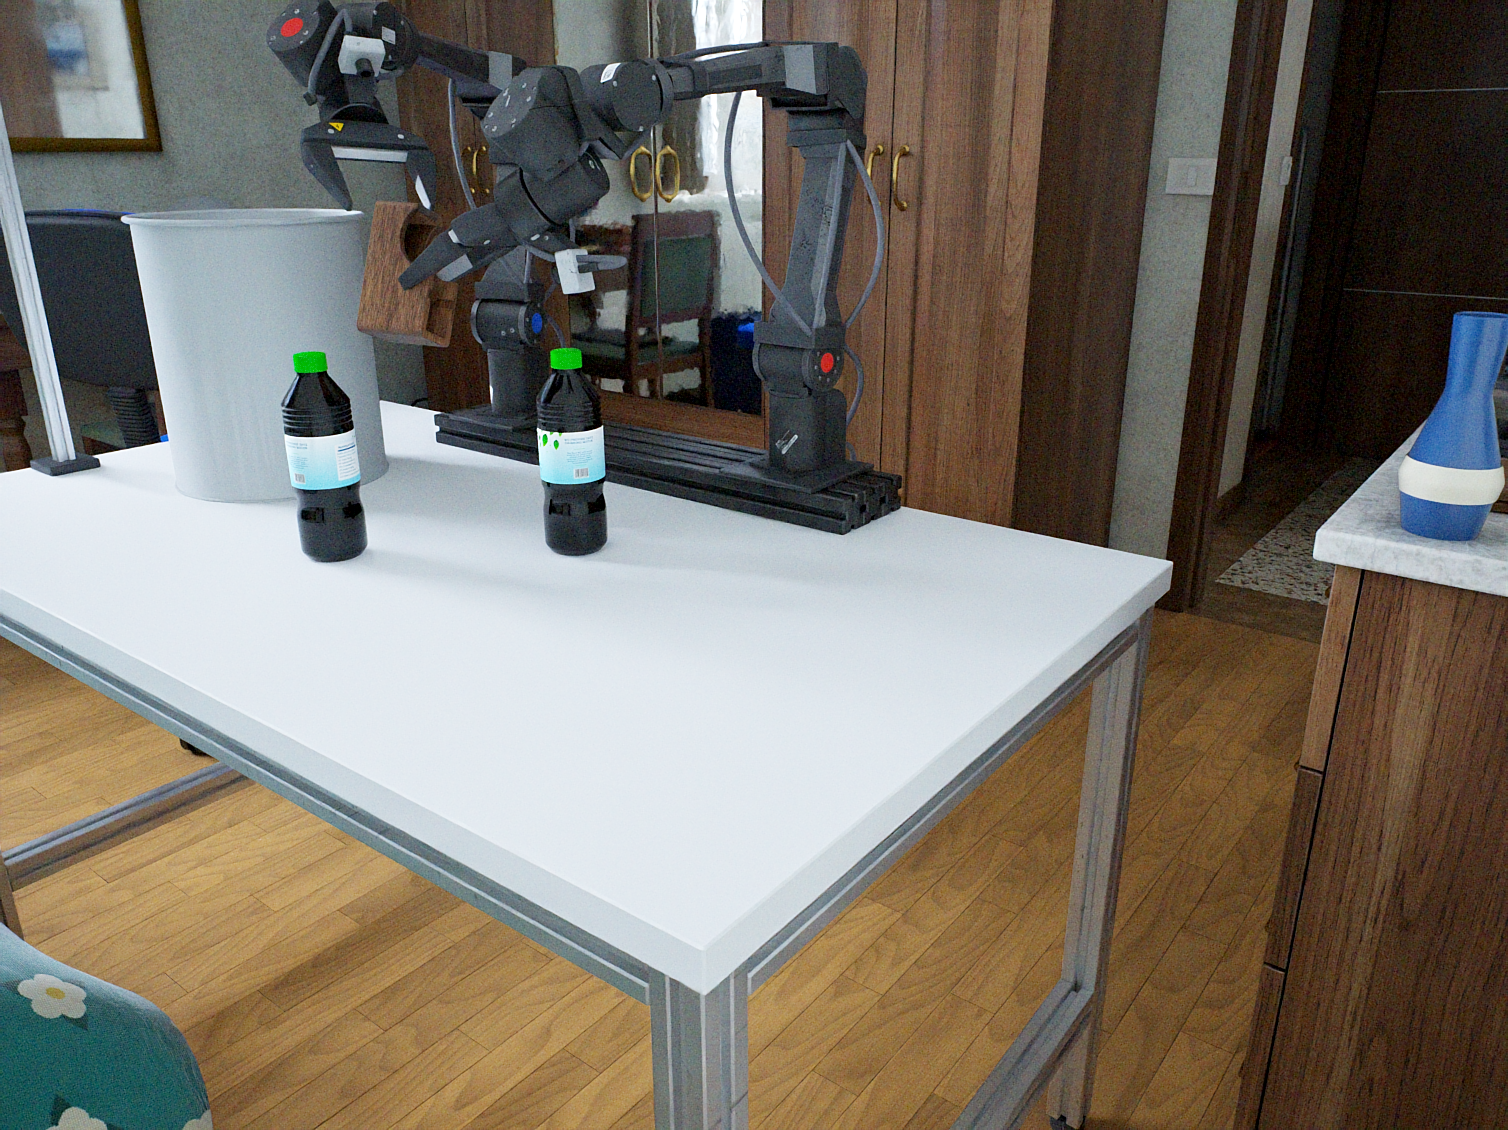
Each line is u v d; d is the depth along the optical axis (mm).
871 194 1159
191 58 3238
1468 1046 855
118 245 1817
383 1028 1518
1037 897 1786
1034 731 937
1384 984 882
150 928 1712
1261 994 950
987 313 2340
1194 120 2560
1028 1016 1540
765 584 1069
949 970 1626
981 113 2229
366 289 1030
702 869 645
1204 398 2704
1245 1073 979
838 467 1277
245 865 1864
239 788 1739
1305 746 871
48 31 2927
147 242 1239
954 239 2336
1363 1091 916
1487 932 825
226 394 1274
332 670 891
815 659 912
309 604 1021
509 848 665
